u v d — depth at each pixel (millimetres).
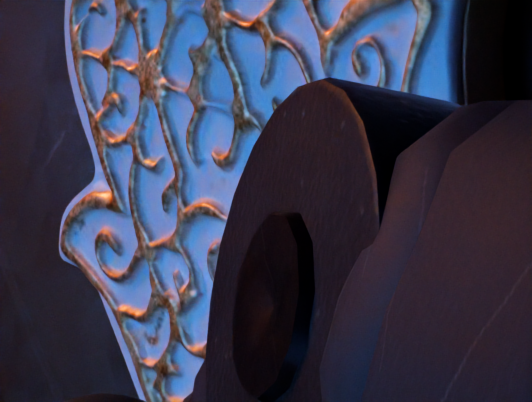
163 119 154
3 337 212
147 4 157
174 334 155
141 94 157
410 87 123
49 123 196
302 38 135
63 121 192
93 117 166
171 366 156
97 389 190
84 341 192
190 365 154
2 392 214
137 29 157
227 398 51
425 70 122
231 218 54
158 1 155
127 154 162
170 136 153
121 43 161
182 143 153
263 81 139
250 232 52
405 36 123
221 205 147
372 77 127
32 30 199
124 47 161
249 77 142
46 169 197
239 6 143
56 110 194
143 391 161
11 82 205
